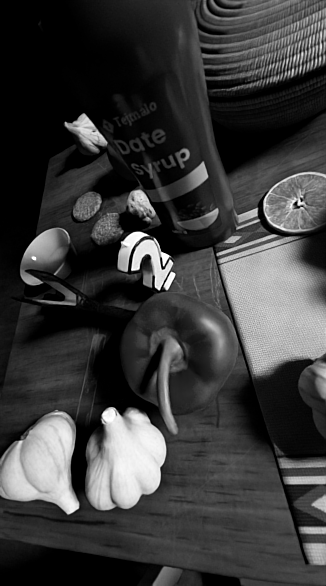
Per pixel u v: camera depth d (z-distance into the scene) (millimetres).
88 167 382
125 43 92
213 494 158
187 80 109
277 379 165
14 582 961
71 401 228
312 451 145
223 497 155
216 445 167
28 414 244
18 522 205
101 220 309
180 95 111
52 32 96
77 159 406
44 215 382
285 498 143
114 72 100
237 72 187
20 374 269
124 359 151
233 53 186
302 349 166
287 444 151
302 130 237
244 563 140
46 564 940
